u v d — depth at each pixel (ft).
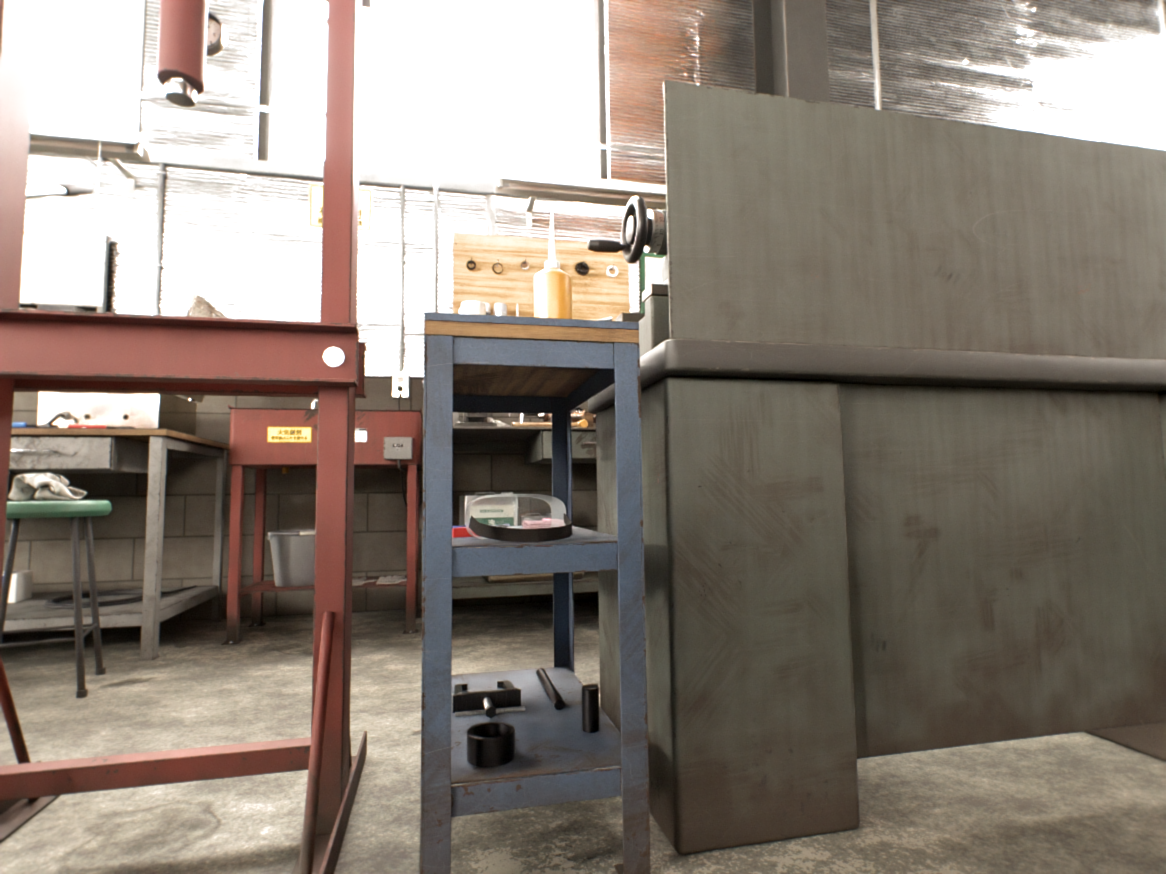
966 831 3.511
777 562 3.550
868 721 3.695
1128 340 4.126
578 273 11.337
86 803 3.975
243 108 10.727
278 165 10.689
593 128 12.331
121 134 8.906
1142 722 4.126
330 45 3.902
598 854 3.337
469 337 3.153
